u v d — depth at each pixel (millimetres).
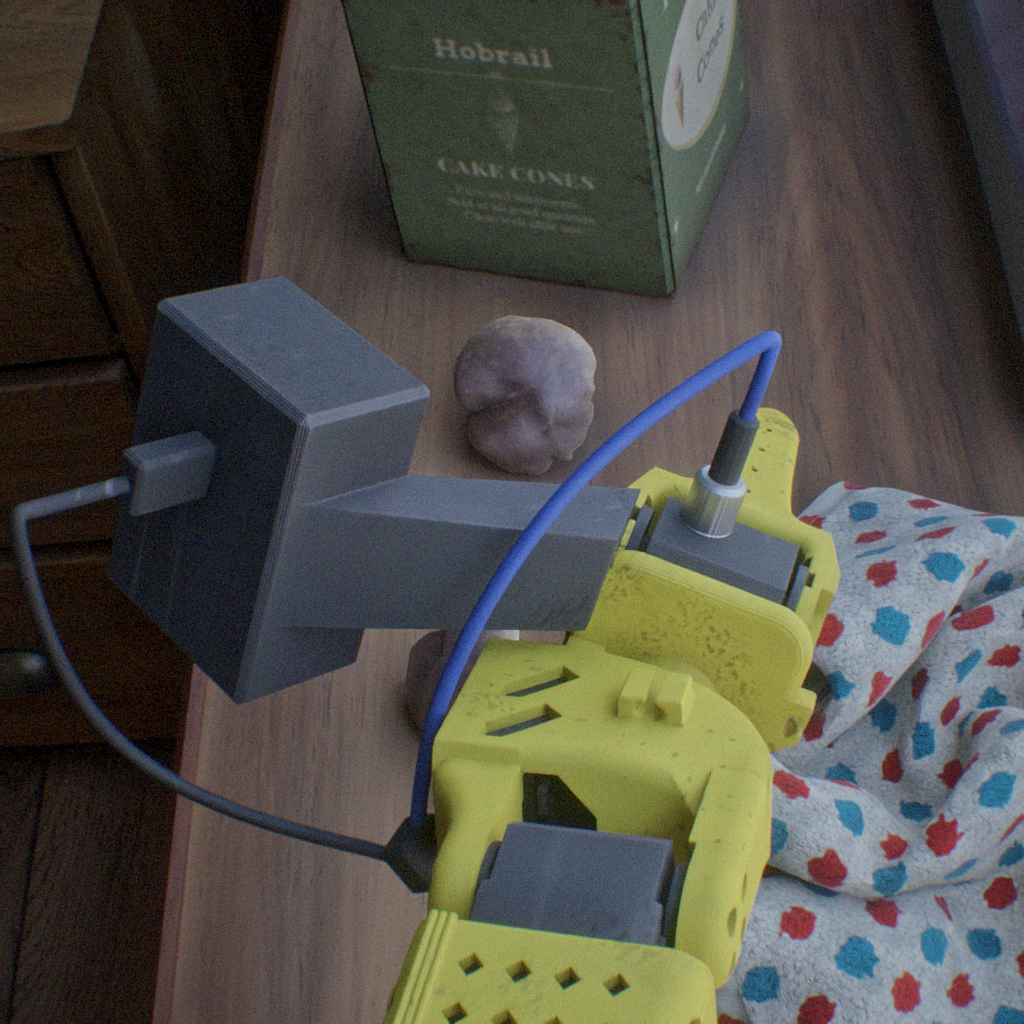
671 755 367
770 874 597
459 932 330
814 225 820
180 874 661
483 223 804
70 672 366
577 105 737
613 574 395
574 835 347
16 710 1742
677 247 791
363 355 374
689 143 782
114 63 1370
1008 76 760
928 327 775
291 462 354
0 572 1590
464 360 745
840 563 649
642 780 364
